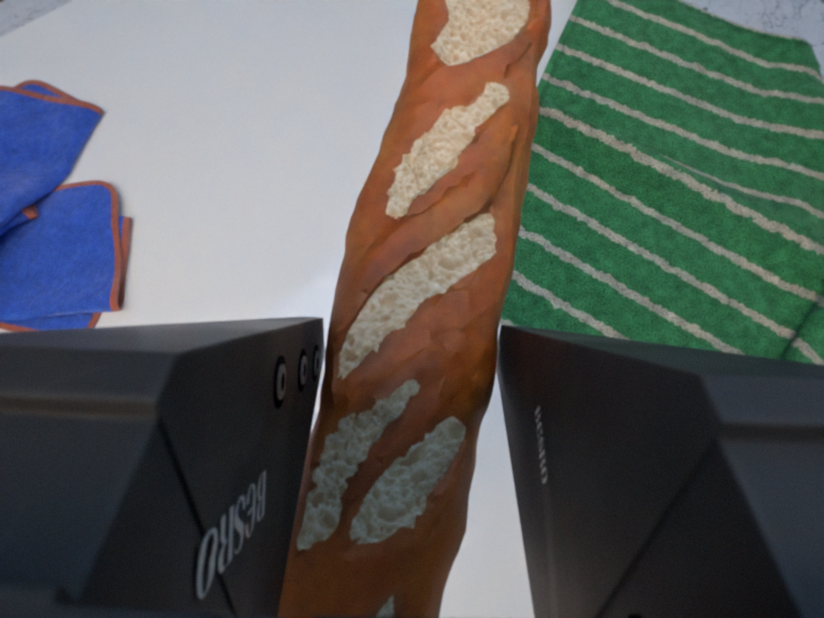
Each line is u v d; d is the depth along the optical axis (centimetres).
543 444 9.3
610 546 6.3
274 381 8.1
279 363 8.4
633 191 43.8
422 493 11.5
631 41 48.4
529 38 14.4
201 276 40.7
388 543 11.2
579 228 42.9
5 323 38.7
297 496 10.6
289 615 11.0
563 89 46.6
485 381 12.4
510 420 11.9
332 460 11.8
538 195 43.6
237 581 6.5
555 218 43.1
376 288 12.4
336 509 11.5
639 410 5.7
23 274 39.4
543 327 40.5
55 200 40.9
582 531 7.2
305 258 41.5
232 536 6.1
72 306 38.2
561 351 8.5
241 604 6.7
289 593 11.1
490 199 13.0
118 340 5.3
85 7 47.1
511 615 35.3
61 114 43.1
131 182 42.6
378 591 11.1
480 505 37.2
